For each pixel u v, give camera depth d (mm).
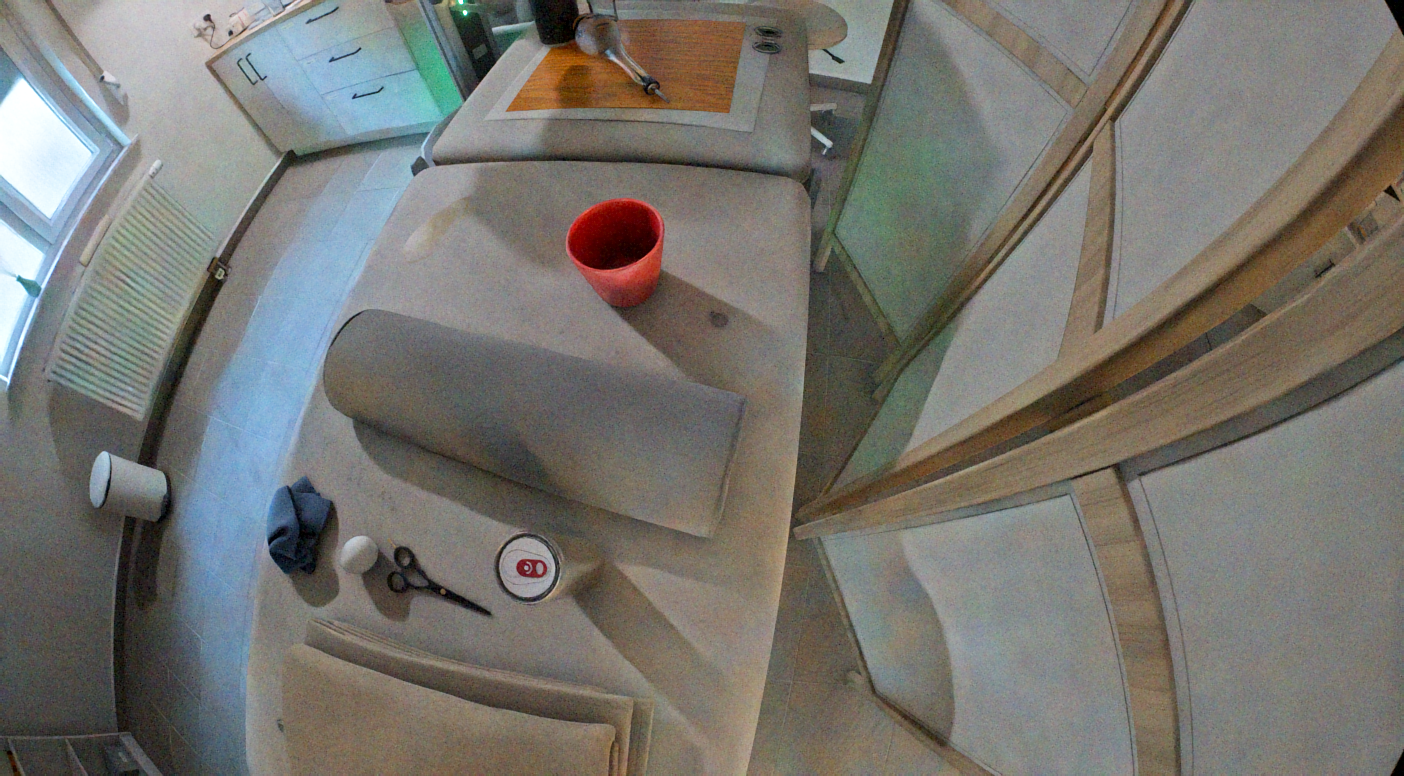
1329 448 53
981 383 417
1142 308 165
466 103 742
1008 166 534
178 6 731
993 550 334
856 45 1497
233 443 1261
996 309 507
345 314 567
